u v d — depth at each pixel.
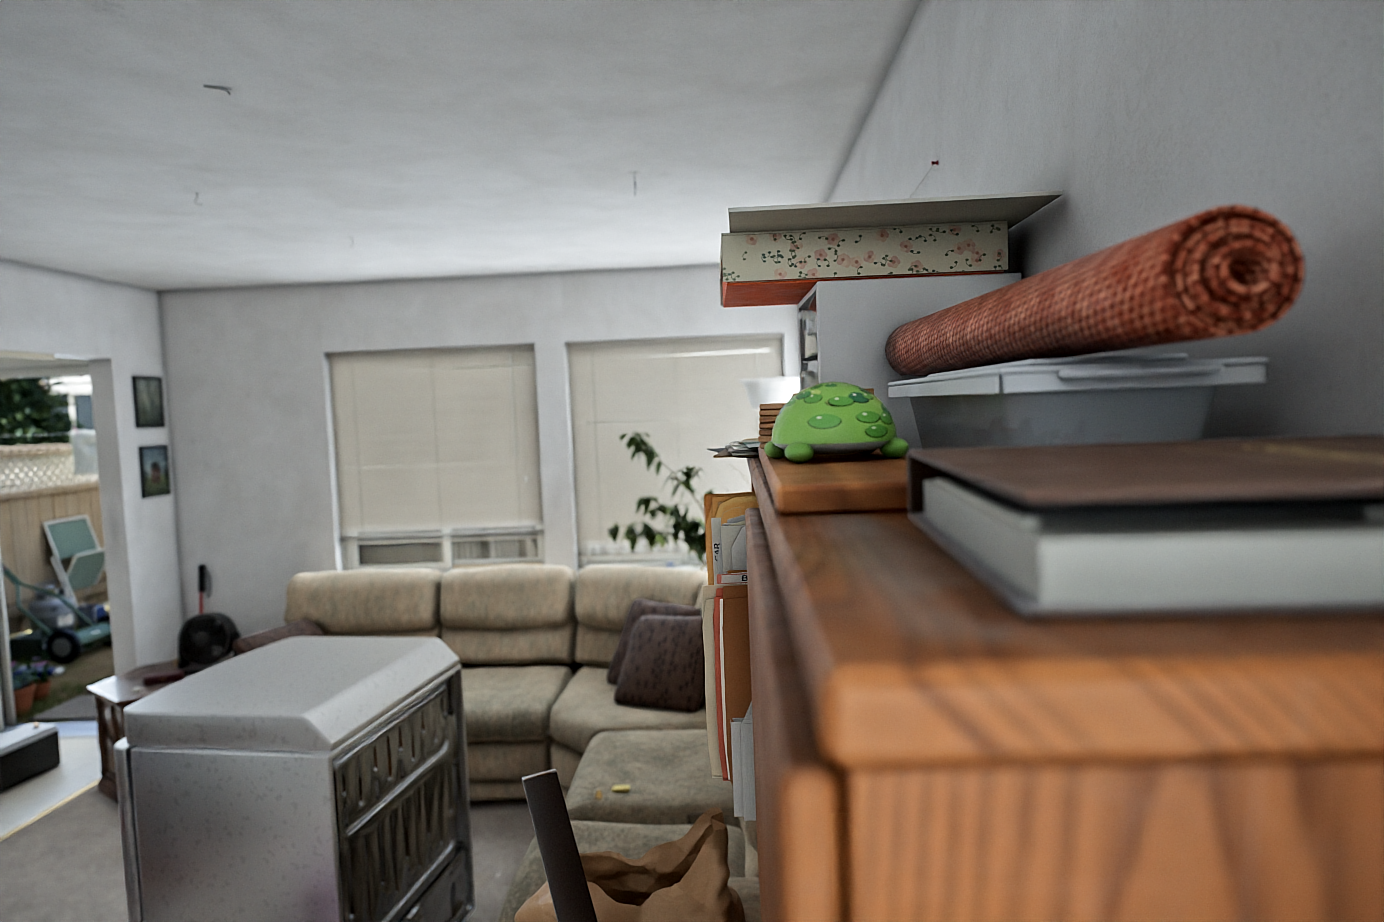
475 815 3.641
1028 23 1.052
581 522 4.661
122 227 3.146
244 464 4.672
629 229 3.537
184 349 4.645
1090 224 0.895
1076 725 0.219
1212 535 0.265
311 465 4.657
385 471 4.685
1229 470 0.303
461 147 2.366
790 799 0.230
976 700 0.220
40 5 1.485
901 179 1.837
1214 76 0.661
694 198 3.053
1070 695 0.218
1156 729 0.218
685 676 3.557
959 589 0.311
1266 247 0.441
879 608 0.288
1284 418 0.592
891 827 0.227
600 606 4.157
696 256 4.240
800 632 0.296
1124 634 0.246
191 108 1.995
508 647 4.254
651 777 2.948
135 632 4.361
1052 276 0.601
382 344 4.597
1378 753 0.220
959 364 0.839
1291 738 0.217
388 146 2.332
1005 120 1.151
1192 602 0.264
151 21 1.560
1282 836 0.222
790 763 0.238
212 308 4.624
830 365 1.090
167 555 4.627
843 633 0.259
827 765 0.239
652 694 3.589
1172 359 0.596
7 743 4.119
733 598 0.935
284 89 1.903
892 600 0.298
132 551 4.361
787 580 0.363
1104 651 0.230
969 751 0.220
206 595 4.680
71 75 1.783
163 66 1.757
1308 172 0.559
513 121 2.172
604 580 4.199
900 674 0.223
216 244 3.507
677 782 2.891
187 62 1.742
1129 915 0.226
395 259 3.997
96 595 7.949
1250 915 0.224
